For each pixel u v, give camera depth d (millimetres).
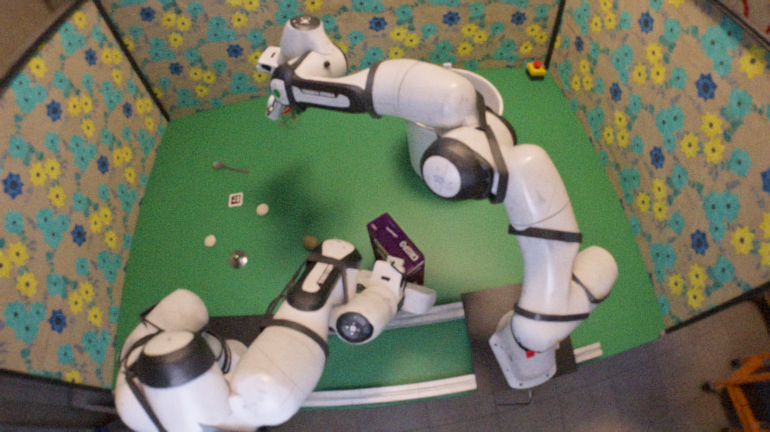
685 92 695
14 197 627
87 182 945
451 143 527
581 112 1300
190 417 316
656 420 1285
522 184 513
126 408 333
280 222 1177
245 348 908
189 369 327
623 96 990
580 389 1455
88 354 820
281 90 671
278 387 380
